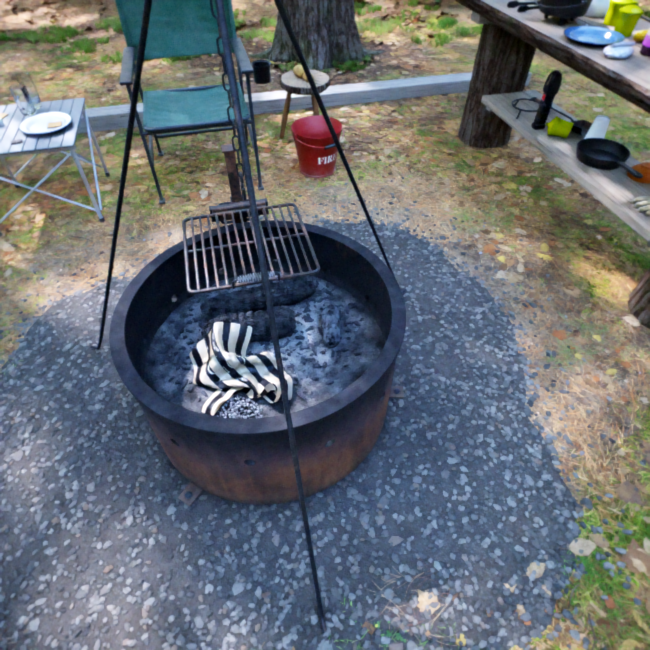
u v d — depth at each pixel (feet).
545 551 4.232
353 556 4.201
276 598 3.984
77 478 4.724
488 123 9.132
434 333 6.047
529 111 7.827
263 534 4.344
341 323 5.131
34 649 3.745
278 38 12.605
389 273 4.660
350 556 4.199
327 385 4.560
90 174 8.842
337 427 3.844
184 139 9.788
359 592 4.000
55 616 3.901
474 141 9.439
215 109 7.791
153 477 4.717
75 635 3.797
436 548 4.245
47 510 4.505
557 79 7.064
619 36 6.095
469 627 3.829
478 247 7.268
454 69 12.515
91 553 4.237
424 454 4.888
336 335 4.812
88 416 5.220
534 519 4.420
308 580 4.066
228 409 4.344
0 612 3.918
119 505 4.535
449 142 9.659
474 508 4.501
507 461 4.818
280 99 10.557
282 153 9.363
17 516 4.460
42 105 7.659
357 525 4.396
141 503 4.532
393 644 3.747
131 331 4.427
